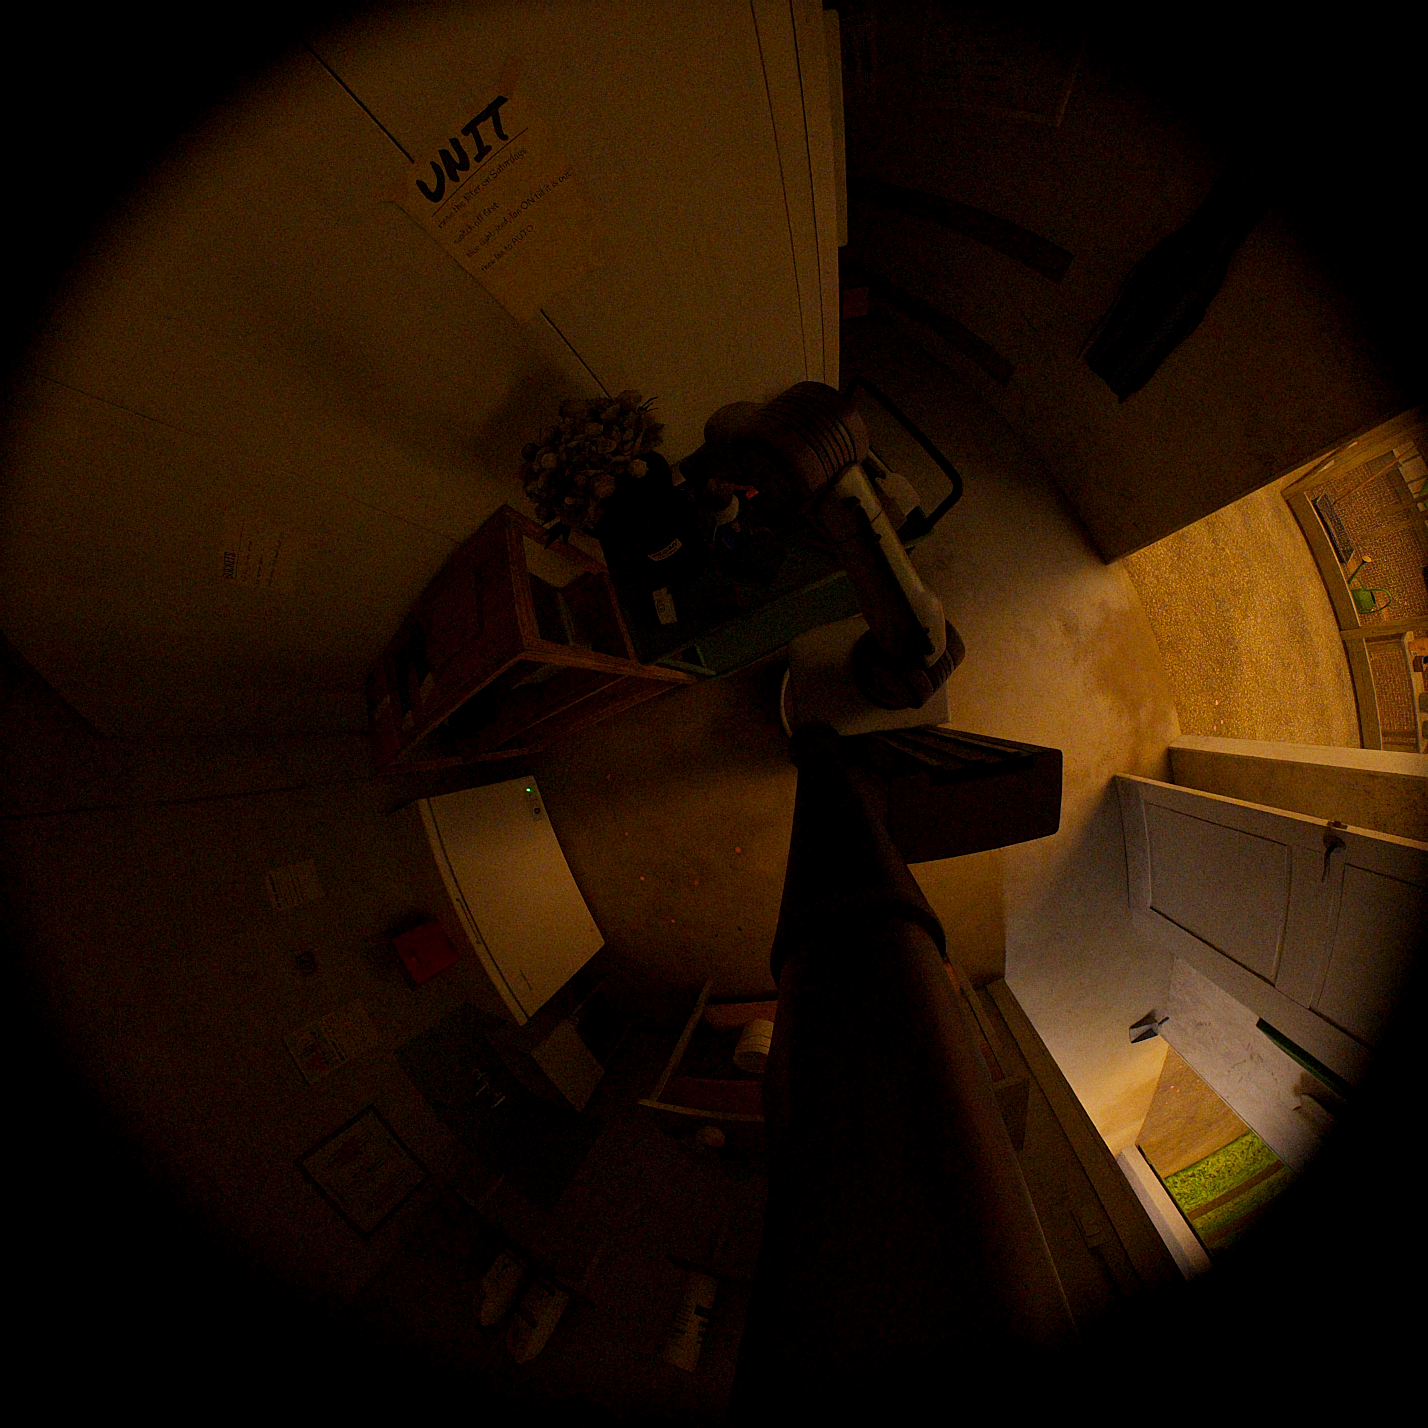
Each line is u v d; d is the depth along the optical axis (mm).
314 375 156
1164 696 705
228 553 232
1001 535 1124
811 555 702
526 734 1790
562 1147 587
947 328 928
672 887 1583
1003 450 1087
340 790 1098
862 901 64
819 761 256
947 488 1223
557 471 361
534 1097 918
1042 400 753
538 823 1740
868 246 828
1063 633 998
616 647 1045
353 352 172
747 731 1509
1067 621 988
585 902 1769
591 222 165
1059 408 694
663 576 821
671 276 286
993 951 963
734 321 400
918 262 703
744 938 1432
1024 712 1071
